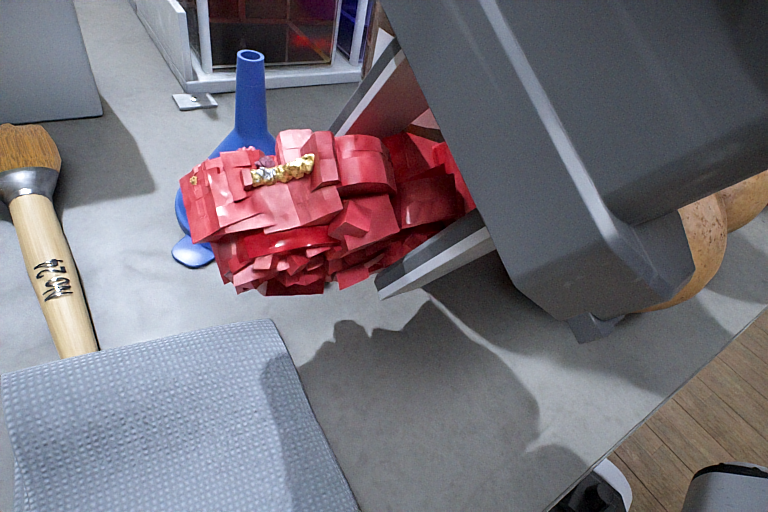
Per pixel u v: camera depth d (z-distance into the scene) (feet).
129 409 0.511
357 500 0.559
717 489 1.719
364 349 0.715
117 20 1.331
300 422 0.585
